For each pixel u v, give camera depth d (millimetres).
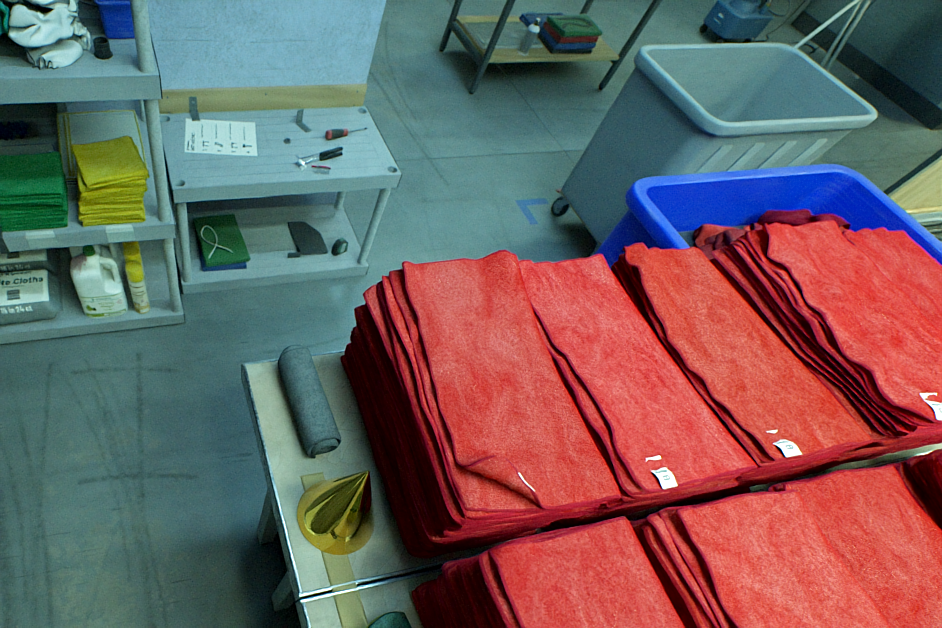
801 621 503
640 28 2932
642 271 741
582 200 2332
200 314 2066
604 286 732
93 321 1914
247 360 1979
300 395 776
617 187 2143
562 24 2940
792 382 696
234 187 1701
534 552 500
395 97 2976
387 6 3518
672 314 733
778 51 2083
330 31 1749
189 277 2048
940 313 791
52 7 1102
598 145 2195
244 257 2092
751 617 501
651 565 558
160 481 1708
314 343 2050
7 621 1462
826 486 611
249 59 1771
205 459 1762
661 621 484
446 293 679
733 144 1835
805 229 818
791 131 1809
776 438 643
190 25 1640
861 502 604
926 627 537
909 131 3368
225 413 1857
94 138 1721
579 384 639
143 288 1841
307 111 1938
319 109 1952
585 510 579
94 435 1766
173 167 1707
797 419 669
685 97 1793
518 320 662
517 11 3673
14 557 1548
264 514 1381
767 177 1581
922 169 2206
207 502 1689
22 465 1689
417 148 2754
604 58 3059
